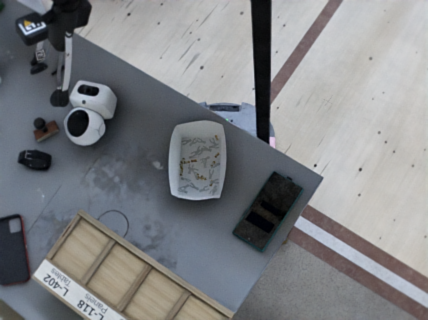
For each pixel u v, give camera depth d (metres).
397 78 2.054
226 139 1.238
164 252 1.173
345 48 2.107
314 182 1.193
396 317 1.796
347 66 2.084
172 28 2.190
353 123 2.013
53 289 1.096
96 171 1.239
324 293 1.841
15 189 1.241
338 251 1.878
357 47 2.105
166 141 1.247
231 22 2.178
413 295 1.811
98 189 1.226
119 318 1.069
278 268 1.879
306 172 1.201
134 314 1.078
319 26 2.144
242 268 1.150
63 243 1.132
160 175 1.224
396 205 1.910
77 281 1.098
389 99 2.031
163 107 1.273
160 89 1.287
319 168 1.972
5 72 1.338
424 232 1.873
